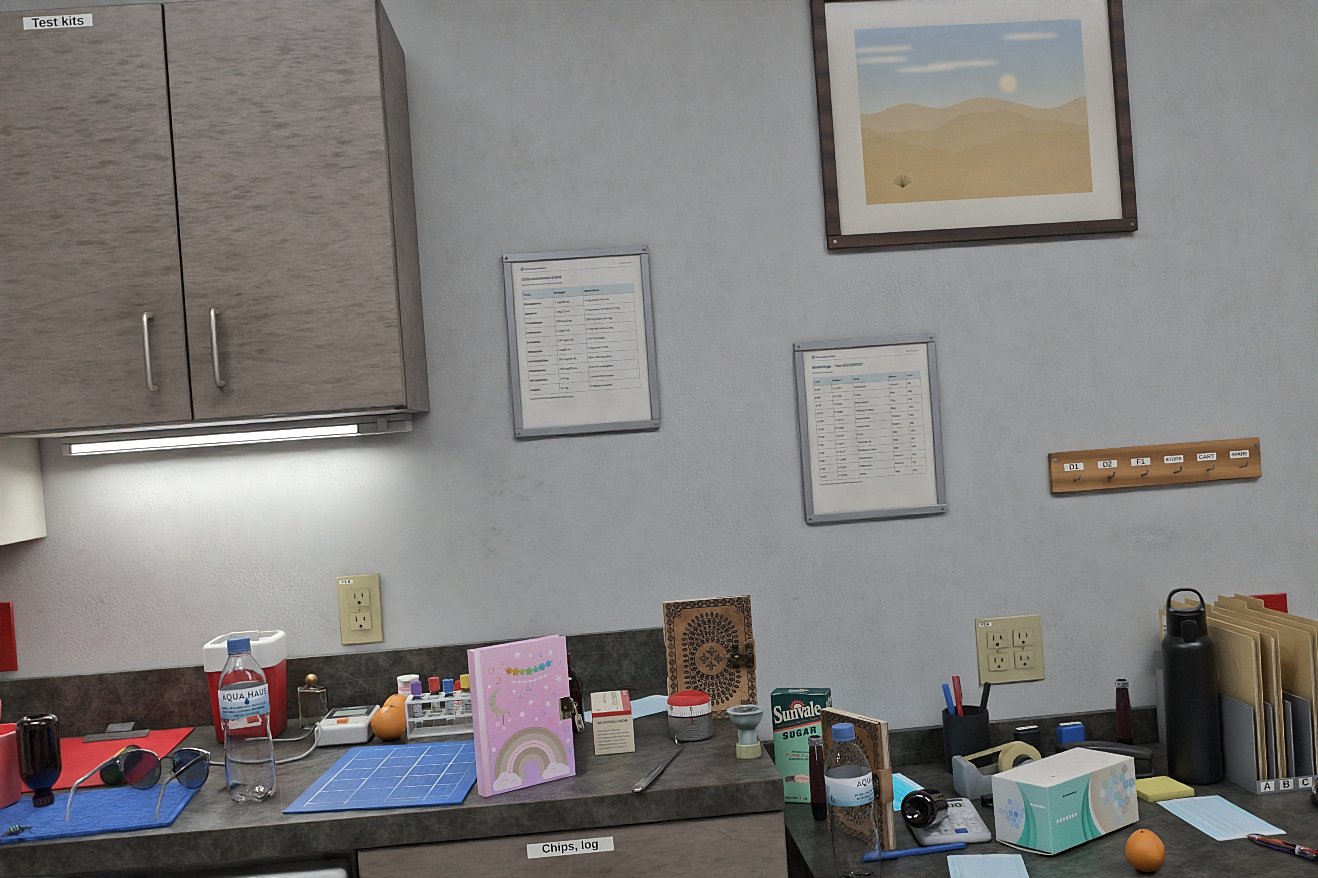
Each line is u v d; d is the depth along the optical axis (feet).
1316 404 7.140
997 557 7.017
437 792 5.063
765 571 6.924
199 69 5.711
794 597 6.937
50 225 5.672
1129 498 7.067
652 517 6.875
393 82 6.185
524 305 6.795
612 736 5.509
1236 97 7.084
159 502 6.685
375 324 5.782
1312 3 7.109
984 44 6.958
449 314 6.783
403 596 6.784
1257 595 7.118
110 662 6.677
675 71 6.854
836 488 6.930
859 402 6.933
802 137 6.908
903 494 6.957
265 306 5.745
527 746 5.088
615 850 4.917
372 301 5.780
